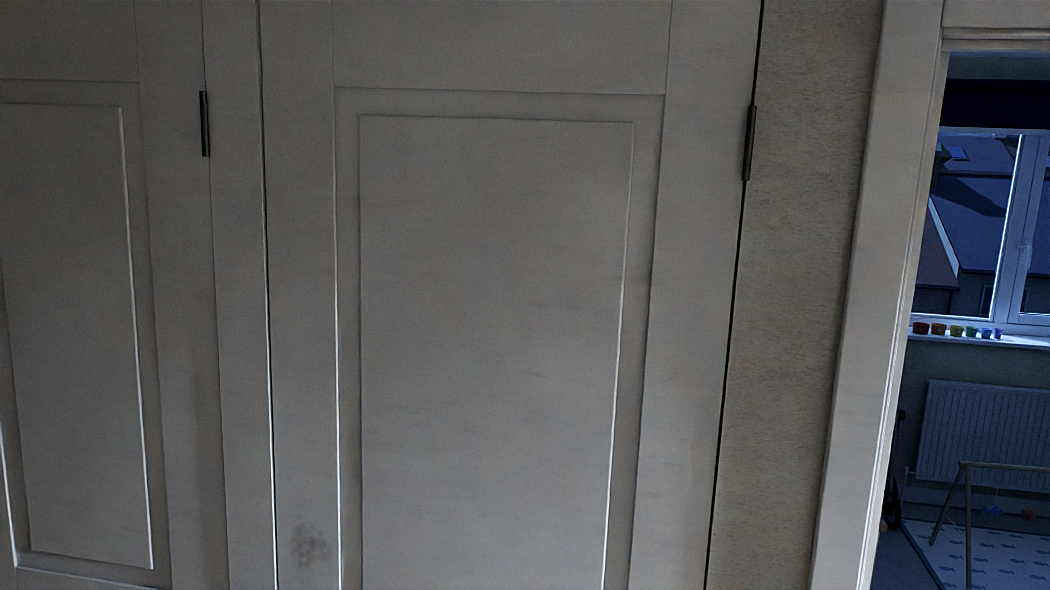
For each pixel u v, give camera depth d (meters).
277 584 1.157
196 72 1.013
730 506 0.984
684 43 0.887
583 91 0.920
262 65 0.993
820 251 0.900
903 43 0.827
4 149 1.095
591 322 0.977
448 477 1.061
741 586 1.003
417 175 0.983
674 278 0.944
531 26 0.917
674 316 0.953
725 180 0.909
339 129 0.995
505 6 0.918
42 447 1.189
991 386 3.753
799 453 0.953
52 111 1.068
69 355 1.145
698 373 0.962
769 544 0.984
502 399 1.022
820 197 0.888
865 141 0.861
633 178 0.934
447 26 0.936
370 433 1.071
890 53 0.831
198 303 1.083
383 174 0.992
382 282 1.022
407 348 1.034
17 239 1.122
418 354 1.033
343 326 1.051
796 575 0.985
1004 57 3.516
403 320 1.027
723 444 0.970
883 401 0.907
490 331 1.006
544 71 0.924
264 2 0.976
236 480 1.125
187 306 1.087
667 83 0.899
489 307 0.999
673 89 0.899
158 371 1.119
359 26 0.958
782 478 0.963
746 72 0.880
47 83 1.065
